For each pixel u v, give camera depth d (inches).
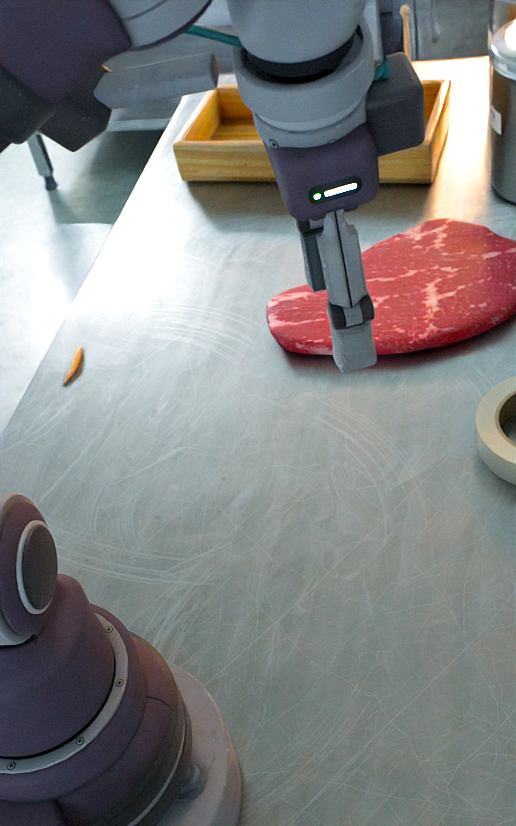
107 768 19.80
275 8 10.96
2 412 89.17
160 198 45.70
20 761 19.19
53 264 105.78
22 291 102.96
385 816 23.24
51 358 38.20
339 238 13.89
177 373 36.30
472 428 31.83
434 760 24.02
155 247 42.74
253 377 35.43
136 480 32.62
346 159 12.60
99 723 19.50
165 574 29.55
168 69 12.64
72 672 18.47
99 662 19.41
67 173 120.12
